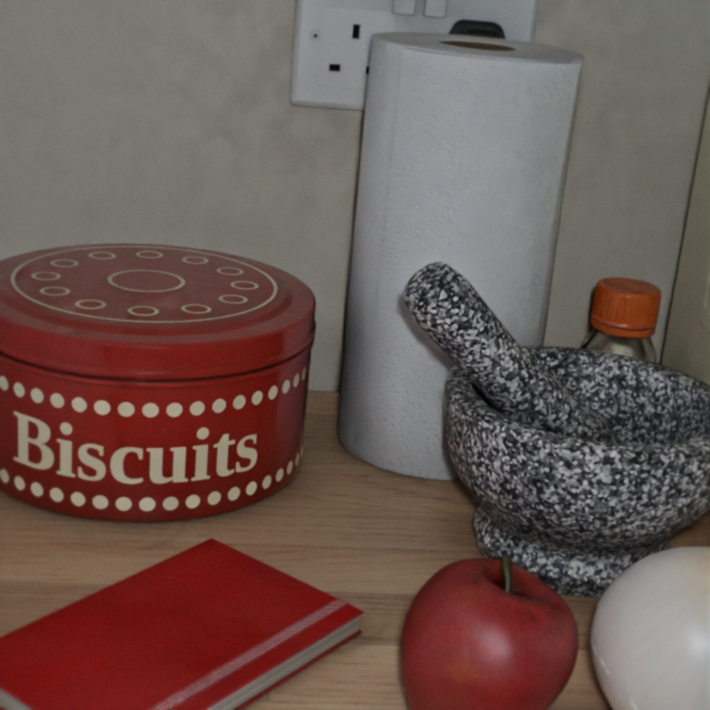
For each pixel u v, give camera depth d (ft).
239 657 1.608
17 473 2.025
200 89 2.478
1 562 1.857
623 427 2.125
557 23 2.493
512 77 2.024
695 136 2.596
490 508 1.903
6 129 2.473
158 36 2.437
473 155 2.062
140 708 1.491
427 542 2.034
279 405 2.083
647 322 2.293
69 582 1.821
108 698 1.504
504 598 1.474
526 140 2.072
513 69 2.020
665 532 1.842
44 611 1.742
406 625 1.527
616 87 2.547
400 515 2.117
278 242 2.598
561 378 2.142
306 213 2.582
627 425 2.121
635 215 2.644
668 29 2.516
